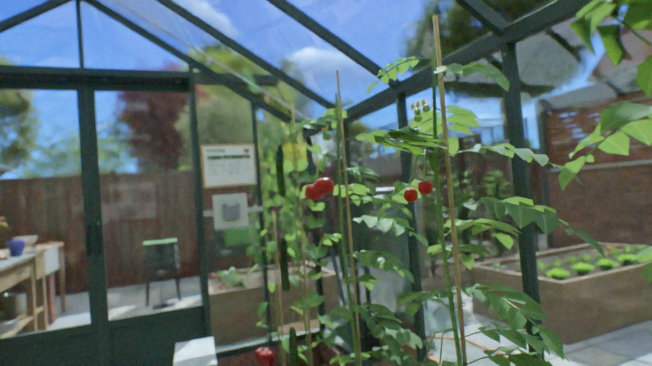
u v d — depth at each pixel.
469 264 1.115
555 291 3.085
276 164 1.826
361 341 2.238
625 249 4.053
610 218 6.053
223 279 4.282
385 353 1.347
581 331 3.071
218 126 15.528
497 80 0.719
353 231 2.257
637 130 0.587
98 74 2.350
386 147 1.498
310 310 3.913
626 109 0.534
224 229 5.502
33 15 2.256
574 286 3.070
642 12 0.417
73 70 2.304
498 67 21.095
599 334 3.141
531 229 1.181
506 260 4.075
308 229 7.803
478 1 1.155
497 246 5.588
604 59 16.744
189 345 2.178
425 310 4.130
